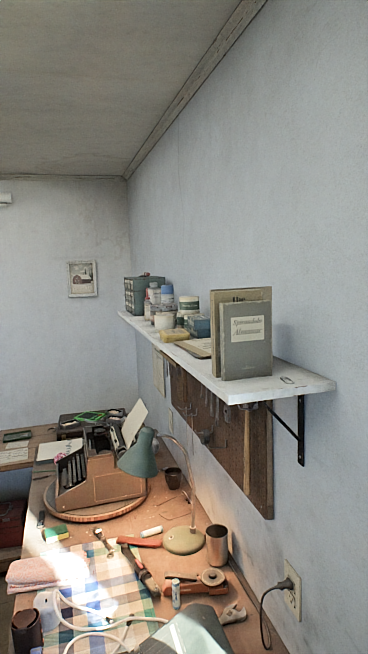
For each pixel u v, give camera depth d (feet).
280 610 3.669
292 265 3.033
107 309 9.869
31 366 9.571
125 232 9.746
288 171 2.985
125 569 4.579
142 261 8.517
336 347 2.614
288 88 2.902
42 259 9.330
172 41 3.802
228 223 4.101
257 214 3.496
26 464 7.951
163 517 5.434
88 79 4.511
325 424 2.793
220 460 4.639
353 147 2.326
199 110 4.633
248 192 3.626
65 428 8.584
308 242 2.816
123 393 10.247
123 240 9.758
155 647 3.194
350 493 2.594
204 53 4.045
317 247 2.723
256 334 2.736
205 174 4.610
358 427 2.472
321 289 2.717
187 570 4.535
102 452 5.643
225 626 3.823
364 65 2.197
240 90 3.619
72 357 9.796
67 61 4.096
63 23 3.453
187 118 5.054
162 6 3.277
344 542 2.693
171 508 5.689
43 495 5.915
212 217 4.508
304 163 2.788
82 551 4.812
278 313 3.286
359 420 2.459
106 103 5.201
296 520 3.271
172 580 4.028
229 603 4.077
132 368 10.225
